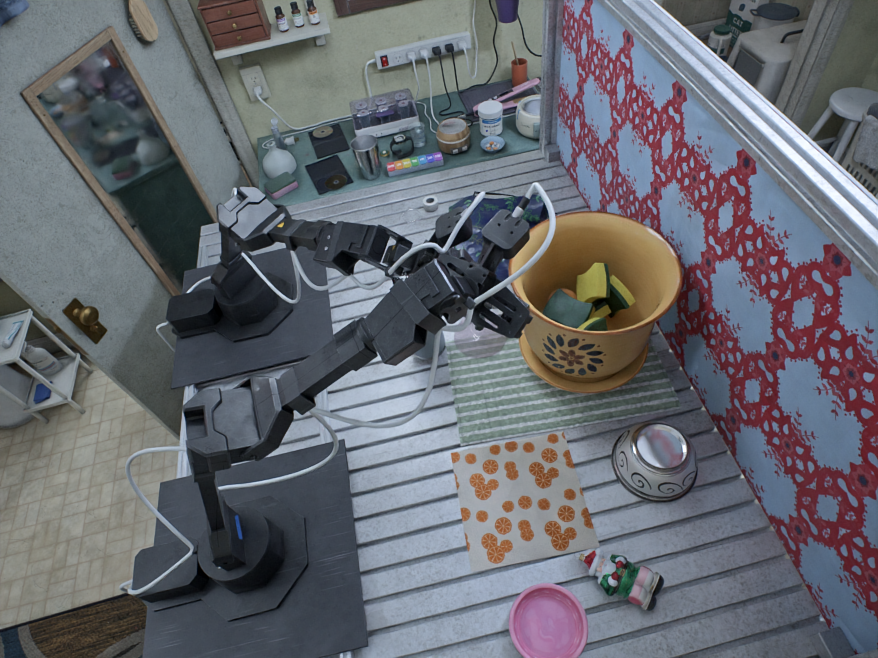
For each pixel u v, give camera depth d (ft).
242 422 2.160
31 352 7.360
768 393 2.795
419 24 6.066
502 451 3.493
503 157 5.347
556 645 2.785
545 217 4.699
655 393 3.608
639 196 3.739
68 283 4.908
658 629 2.833
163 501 3.449
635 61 3.337
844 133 7.771
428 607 2.989
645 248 3.366
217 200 6.573
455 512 3.293
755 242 2.616
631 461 3.163
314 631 2.898
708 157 2.831
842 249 1.930
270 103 6.356
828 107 7.944
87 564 6.380
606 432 3.524
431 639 2.892
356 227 2.603
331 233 2.697
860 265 1.866
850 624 2.534
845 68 7.878
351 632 2.876
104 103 4.888
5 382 7.390
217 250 4.989
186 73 5.747
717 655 2.697
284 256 4.707
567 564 3.044
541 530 3.169
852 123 7.619
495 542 3.157
